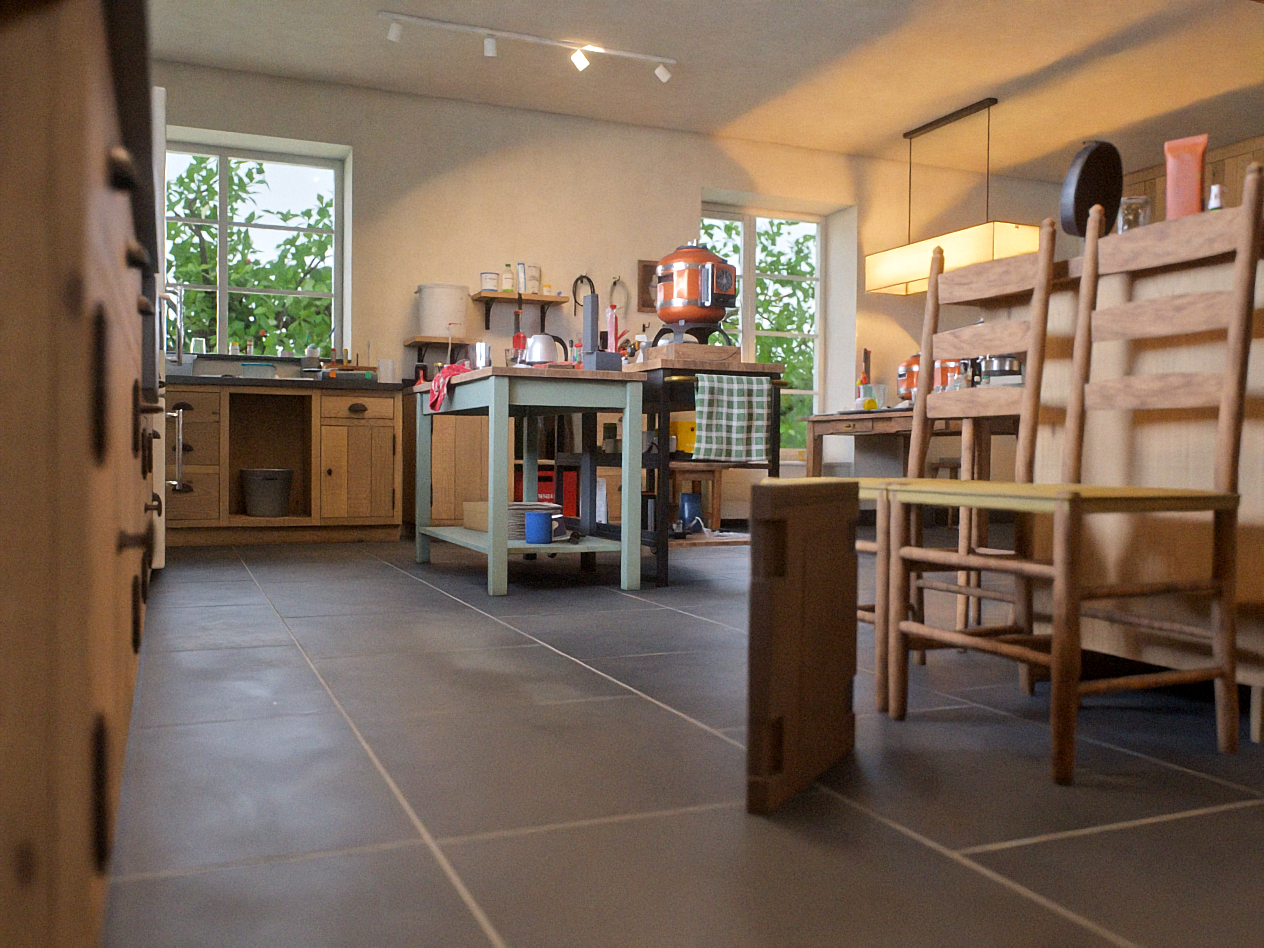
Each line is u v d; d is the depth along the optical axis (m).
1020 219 8.314
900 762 1.769
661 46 5.697
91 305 0.790
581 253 6.941
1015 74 6.049
